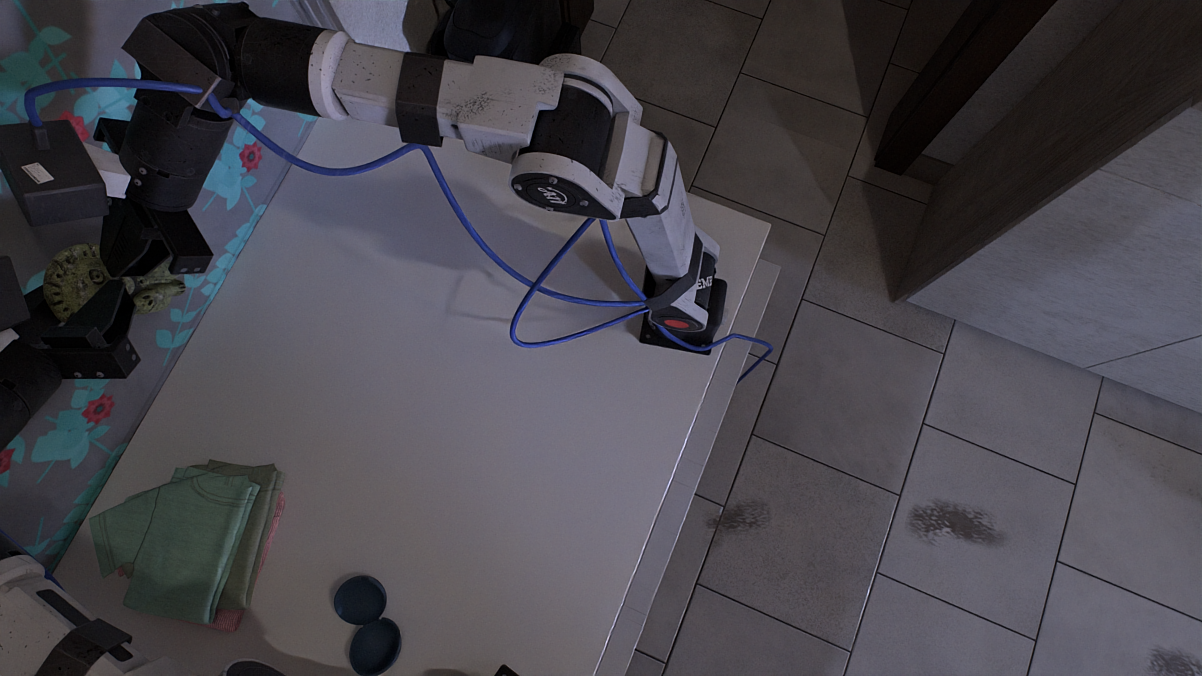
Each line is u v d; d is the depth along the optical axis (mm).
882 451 1486
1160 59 857
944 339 1544
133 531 778
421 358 834
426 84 441
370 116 460
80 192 452
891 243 1603
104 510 796
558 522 784
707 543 1445
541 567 772
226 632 761
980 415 1501
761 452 1490
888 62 1723
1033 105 1213
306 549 781
